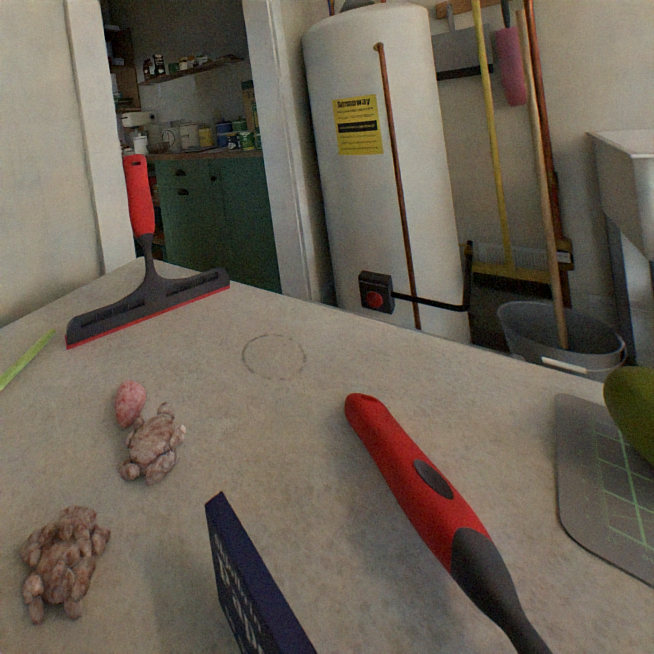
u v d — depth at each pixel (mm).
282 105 1533
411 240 1285
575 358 1000
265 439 279
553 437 250
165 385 352
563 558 188
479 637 165
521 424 263
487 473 233
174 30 2719
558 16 1319
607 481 218
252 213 1890
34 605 190
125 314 457
